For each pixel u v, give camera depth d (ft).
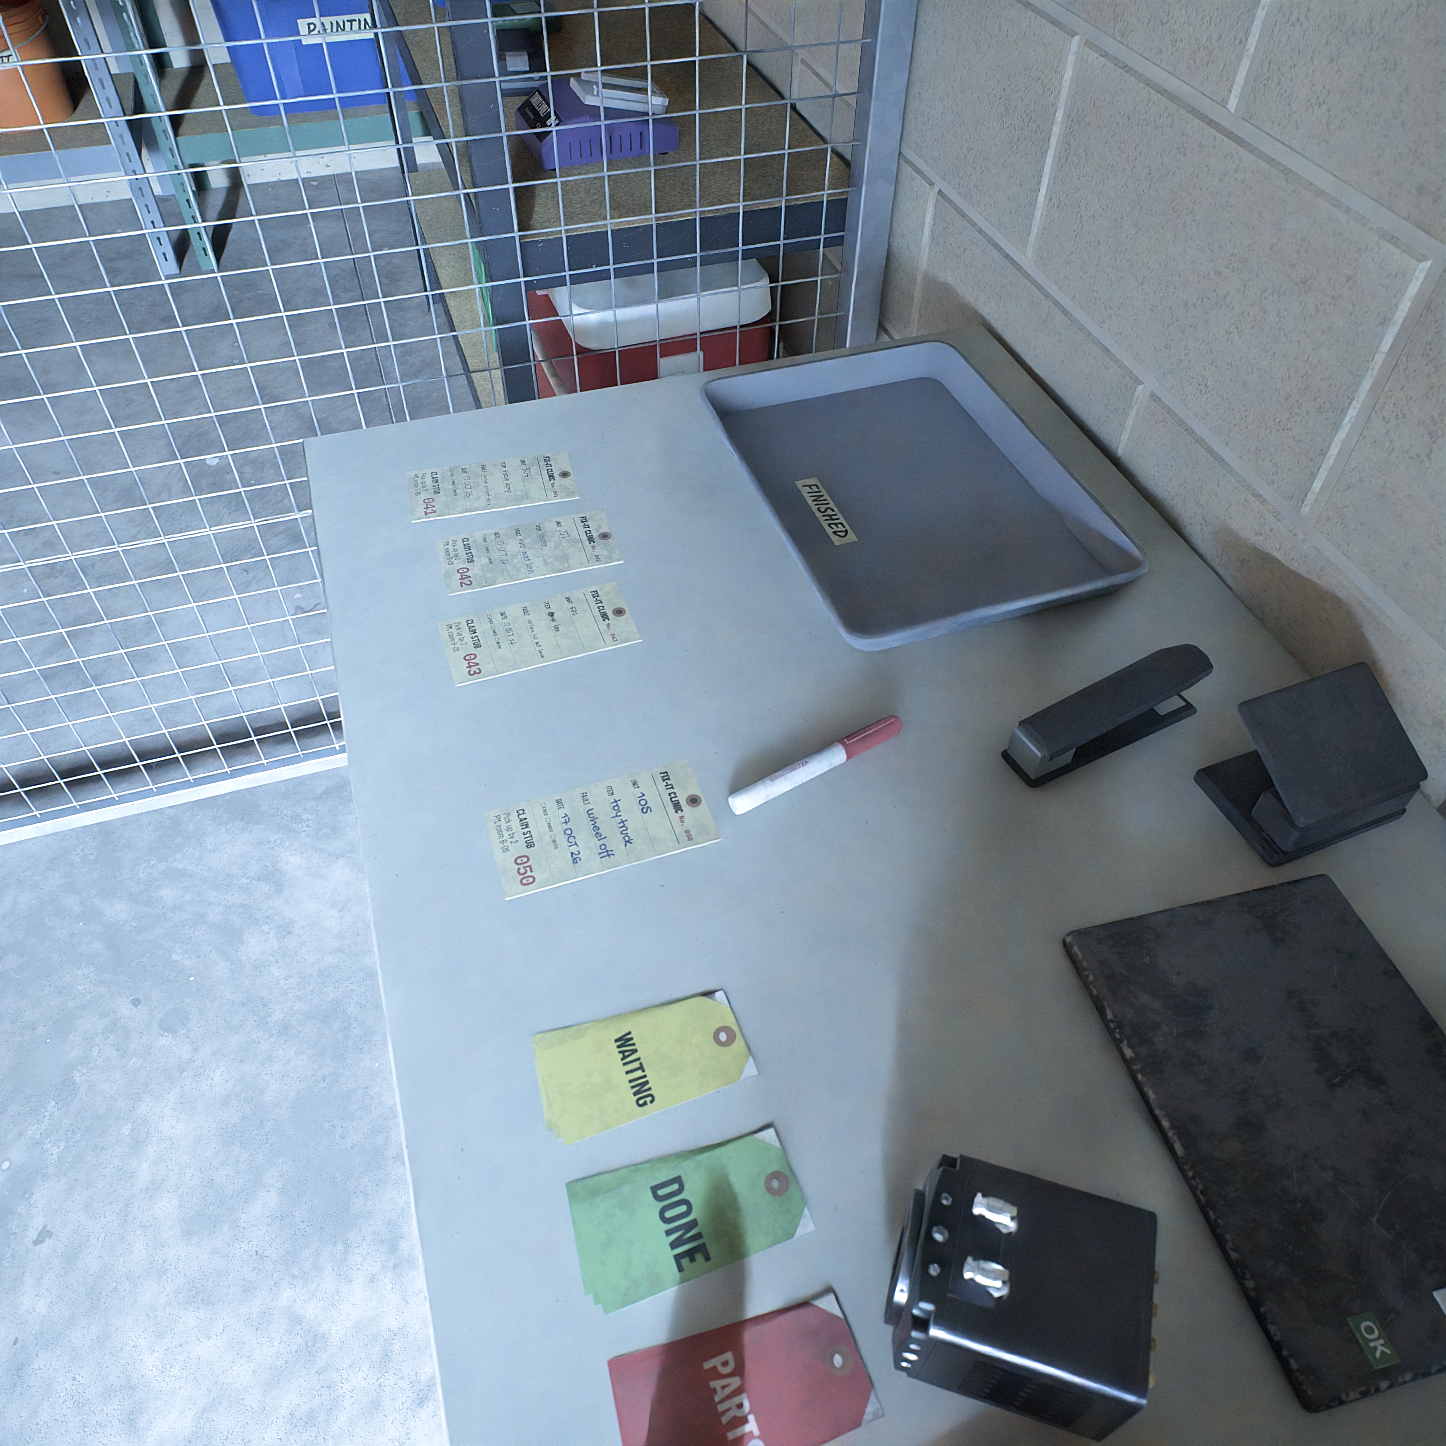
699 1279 1.812
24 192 9.569
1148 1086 1.994
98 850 5.277
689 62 5.254
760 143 4.645
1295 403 2.607
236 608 6.387
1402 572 2.429
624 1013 2.119
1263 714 2.307
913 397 3.508
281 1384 3.831
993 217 3.639
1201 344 2.859
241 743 5.723
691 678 2.701
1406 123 2.181
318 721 5.828
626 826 2.405
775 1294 1.798
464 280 6.931
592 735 2.578
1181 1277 1.822
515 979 2.164
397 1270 4.076
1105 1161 1.945
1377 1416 1.696
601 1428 1.674
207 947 4.943
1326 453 2.553
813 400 3.490
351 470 3.235
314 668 6.080
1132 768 2.531
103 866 5.218
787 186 4.374
